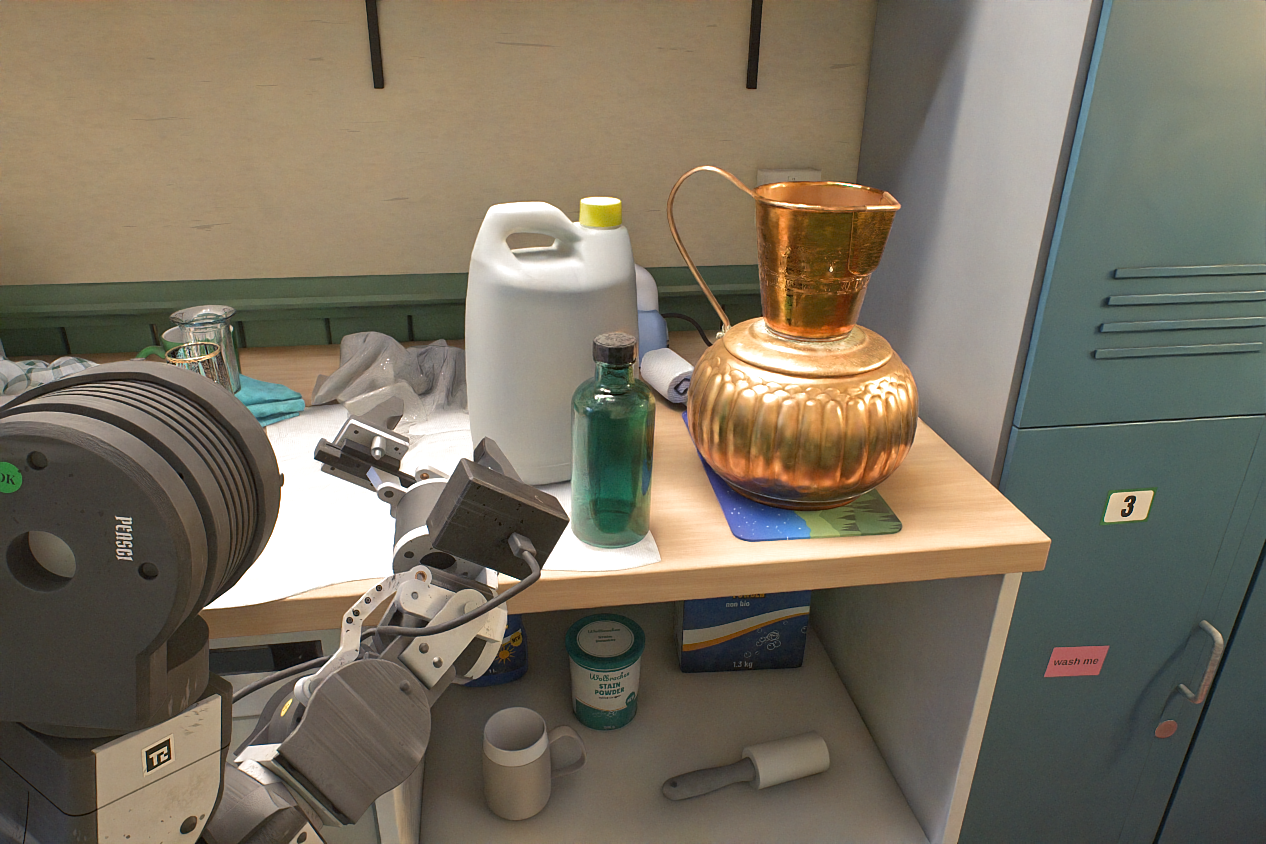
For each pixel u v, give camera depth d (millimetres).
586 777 1153
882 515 861
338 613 746
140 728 312
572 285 820
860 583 817
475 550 494
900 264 1152
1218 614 1087
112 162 1148
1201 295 889
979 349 975
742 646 1323
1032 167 863
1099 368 911
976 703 949
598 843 1062
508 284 805
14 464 282
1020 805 1181
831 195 866
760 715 1259
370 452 589
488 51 1160
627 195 1266
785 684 1318
